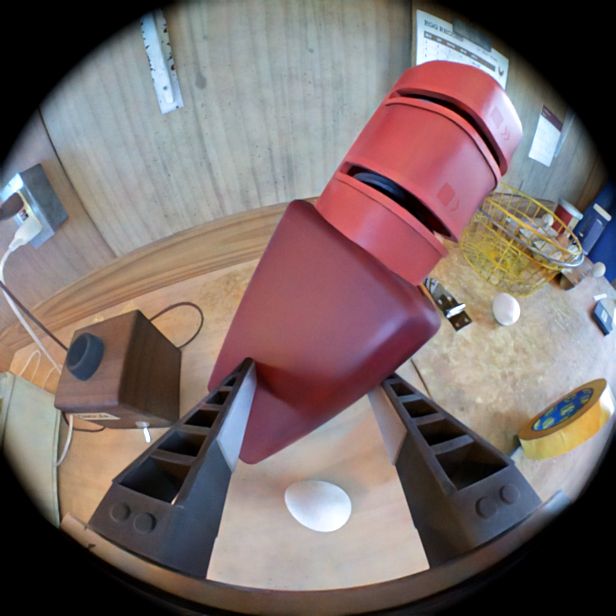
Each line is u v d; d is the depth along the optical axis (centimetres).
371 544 11.1
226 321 27.5
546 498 8.0
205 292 31.2
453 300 26.6
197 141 19.4
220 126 19.0
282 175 26.6
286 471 16.4
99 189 18.0
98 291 27.8
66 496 10.2
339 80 17.1
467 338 23.0
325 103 19.6
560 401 12.1
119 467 15.1
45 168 11.0
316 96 18.6
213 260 32.4
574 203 46.0
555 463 10.1
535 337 21.2
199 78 13.3
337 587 8.4
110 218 21.7
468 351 21.9
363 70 16.1
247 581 8.9
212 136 19.6
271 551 11.3
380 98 19.5
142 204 22.6
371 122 5.4
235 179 25.1
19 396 10.6
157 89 12.3
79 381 12.5
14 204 8.0
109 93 9.8
